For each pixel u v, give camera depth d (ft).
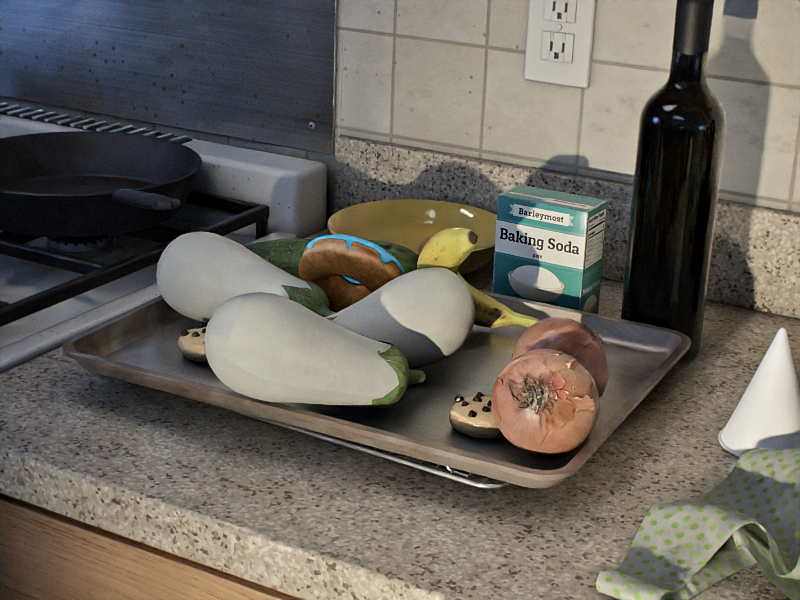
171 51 5.330
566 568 2.918
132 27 5.391
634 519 3.126
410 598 2.840
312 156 5.160
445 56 4.772
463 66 4.748
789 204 4.325
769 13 4.192
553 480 3.084
